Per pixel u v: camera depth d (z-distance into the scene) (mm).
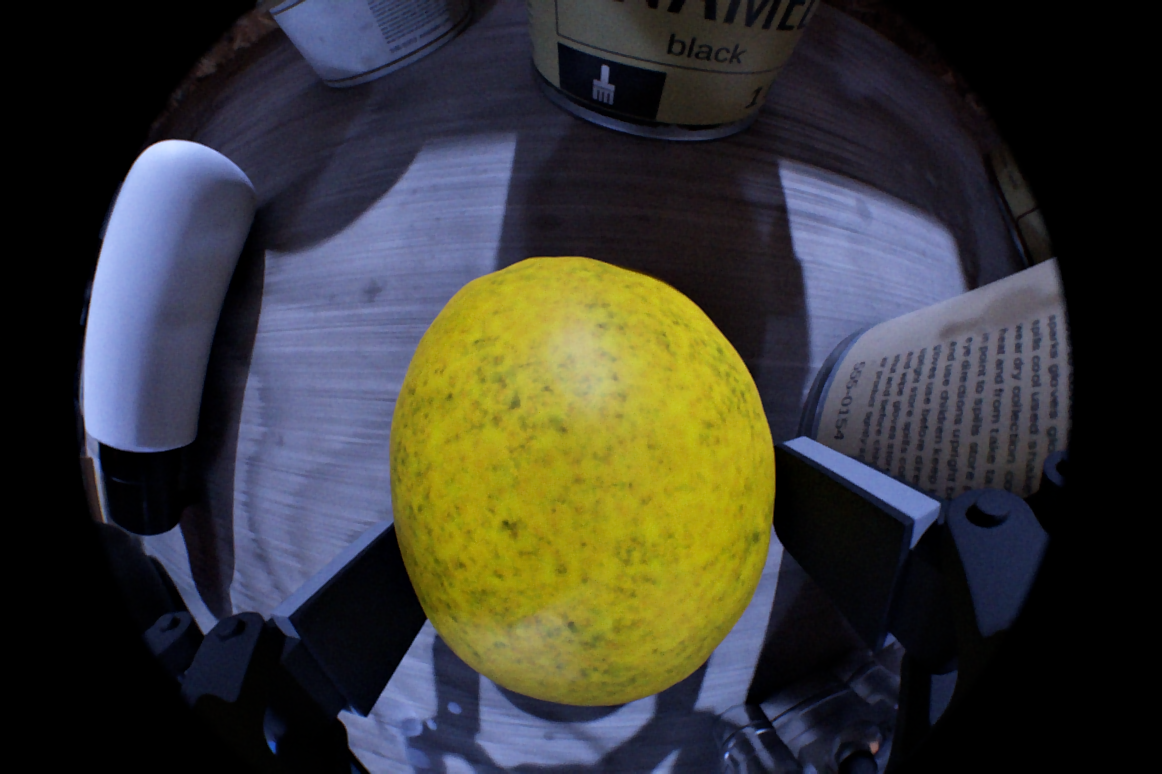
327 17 71
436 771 92
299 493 105
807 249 112
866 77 125
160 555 100
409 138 117
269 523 104
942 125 125
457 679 98
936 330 58
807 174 115
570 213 113
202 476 105
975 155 124
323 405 108
